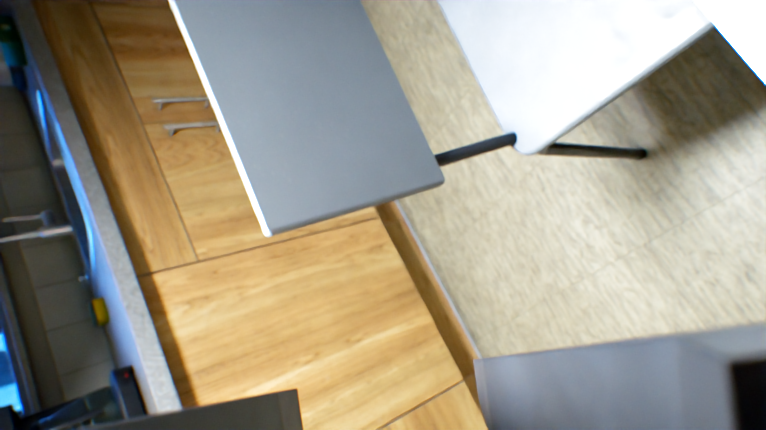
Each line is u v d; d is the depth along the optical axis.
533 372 0.073
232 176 1.438
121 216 1.242
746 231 0.937
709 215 0.978
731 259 0.967
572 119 0.649
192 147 1.426
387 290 1.488
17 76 1.608
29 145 1.805
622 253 1.136
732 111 0.911
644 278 1.109
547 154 0.758
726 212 0.955
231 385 1.164
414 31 1.506
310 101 0.623
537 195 1.283
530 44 0.673
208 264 1.279
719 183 0.952
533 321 1.394
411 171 0.641
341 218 1.541
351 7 0.701
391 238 1.676
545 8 0.645
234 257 1.319
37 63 1.301
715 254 0.986
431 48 1.465
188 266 1.254
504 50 0.708
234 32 0.618
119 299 1.144
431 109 1.524
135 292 1.133
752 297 0.955
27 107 1.871
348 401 1.269
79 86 1.364
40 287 1.606
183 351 1.154
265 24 0.639
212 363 1.169
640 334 1.149
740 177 0.924
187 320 1.190
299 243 1.429
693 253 1.017
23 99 1.878
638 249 1.104
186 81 1.530
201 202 1.355
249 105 0.590
